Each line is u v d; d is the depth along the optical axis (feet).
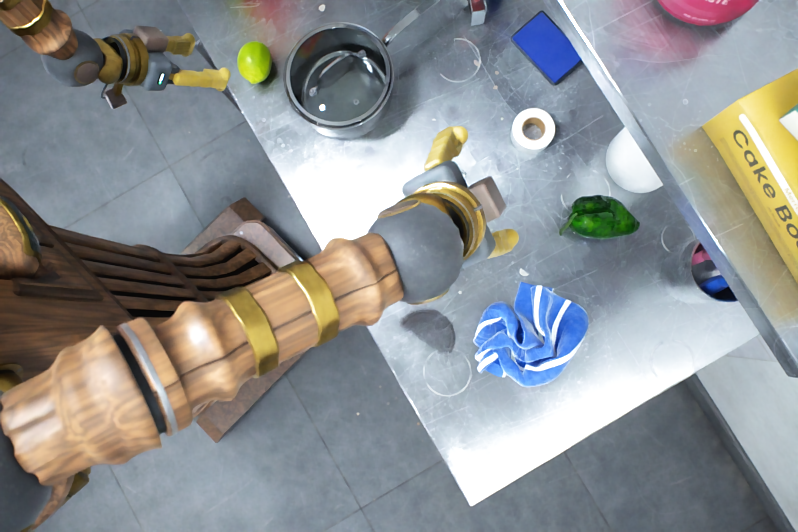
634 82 1.937
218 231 6.212
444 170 1.756
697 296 3.184
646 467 6.248
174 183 6.725
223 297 1.280
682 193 1.910
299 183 3.638
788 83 1.684
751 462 5.893
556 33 3.598
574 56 3.582
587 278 3.515
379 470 6.366
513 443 3.456
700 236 1.954
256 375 1.298
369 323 1.431
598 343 3.481
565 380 3.472
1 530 1.084
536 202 3.565
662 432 6.270
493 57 3.649
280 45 3.715
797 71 1.686
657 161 1.945
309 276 1.336
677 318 3.473
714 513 6.181
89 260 3.358
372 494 6.349
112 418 1.104
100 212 6.735
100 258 3.447
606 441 6.288
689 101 1.924
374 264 1.382
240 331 1.238
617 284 3.504
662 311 3.480
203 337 1.195
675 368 3.450
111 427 1.111
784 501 5.674
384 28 3.695
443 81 3.651
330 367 6.479
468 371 3.501
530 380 3.349
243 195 6.679
